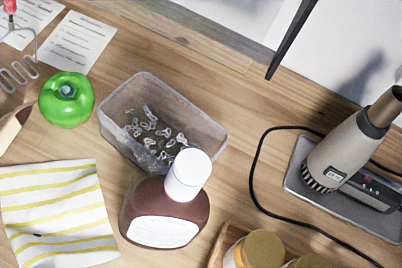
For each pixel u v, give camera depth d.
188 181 0.463
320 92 0.802
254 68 0.826
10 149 0.694
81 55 0.826
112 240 0.641
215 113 0.821
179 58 0.876
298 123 0.852
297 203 0.754
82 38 0.849
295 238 0.716
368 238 0.745
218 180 0.745
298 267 0.584
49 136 0.722
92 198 0.655
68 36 0.844
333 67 0.772
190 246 0.672
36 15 0.857
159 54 0.870
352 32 0.703
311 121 0.862
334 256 0.712
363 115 0.634
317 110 0.837
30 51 0.808
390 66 0.717
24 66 0.787
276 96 0.856
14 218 0.632
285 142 0.820
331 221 0.748
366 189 0.743
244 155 0.784
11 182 0.656
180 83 0.842
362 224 0.754
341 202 0.770
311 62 0.785
